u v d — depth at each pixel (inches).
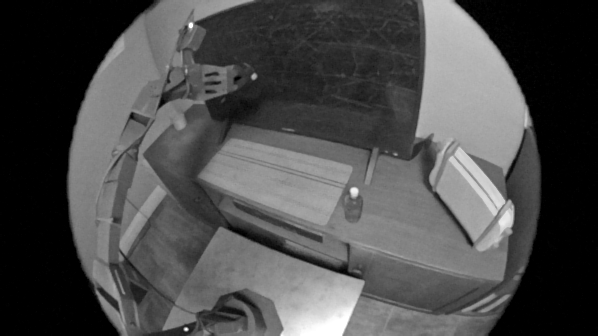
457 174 14.35
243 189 24.61
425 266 16.63
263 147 28.65
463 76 18.51
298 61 18.72
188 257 45.23
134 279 34.94
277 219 28.91
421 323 29.45
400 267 18.89
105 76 26.70
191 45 10.20
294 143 28.38
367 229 19.54
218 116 31.12
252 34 17.89
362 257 20.82
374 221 19.91
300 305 20.23
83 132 26.06
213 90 13.32
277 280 22.30
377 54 14.84
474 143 24.17
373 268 22.59
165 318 35.10
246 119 28.81
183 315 20.03
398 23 11.70
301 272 22.55
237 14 16.22
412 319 30.51
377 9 11.52
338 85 19.01
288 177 24.71
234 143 30.33
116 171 7.19
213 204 37.36
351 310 19.10
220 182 25.90
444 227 18.00
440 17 14.04
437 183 17.17
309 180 23.99
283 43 17.66
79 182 28.01
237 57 21.00
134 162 8.18
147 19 27.67
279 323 18.89
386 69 15.52
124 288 5.53
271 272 22.97
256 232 44.33
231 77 12.07
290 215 21.75
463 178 13.77
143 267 44.10
